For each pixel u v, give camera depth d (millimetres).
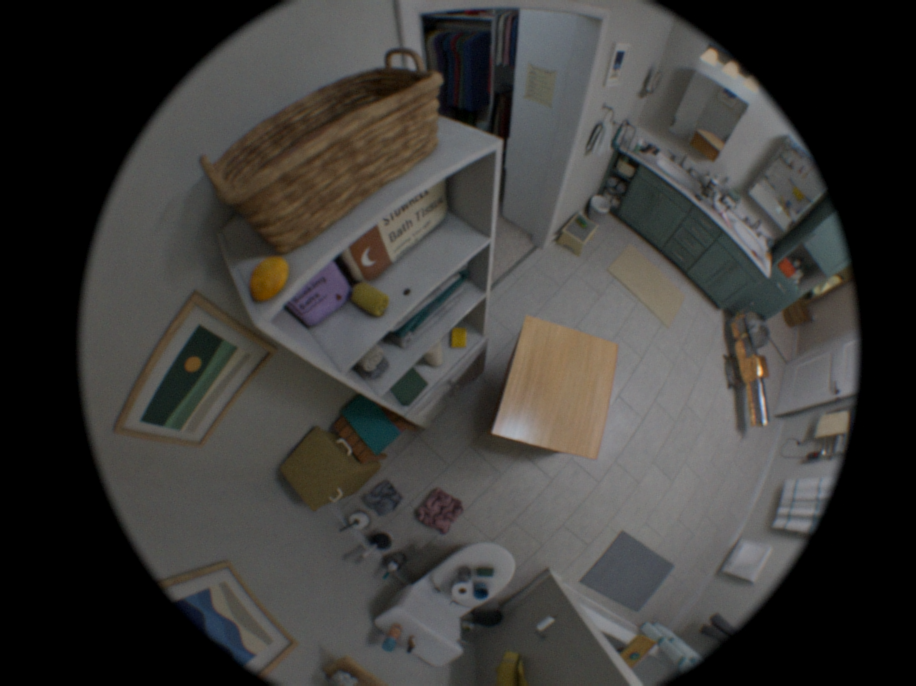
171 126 204
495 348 2224
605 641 712
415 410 1369
